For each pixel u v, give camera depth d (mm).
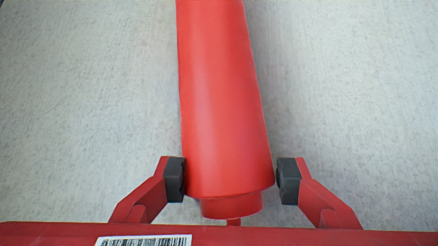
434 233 83
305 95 184
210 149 124
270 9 219
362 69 187
